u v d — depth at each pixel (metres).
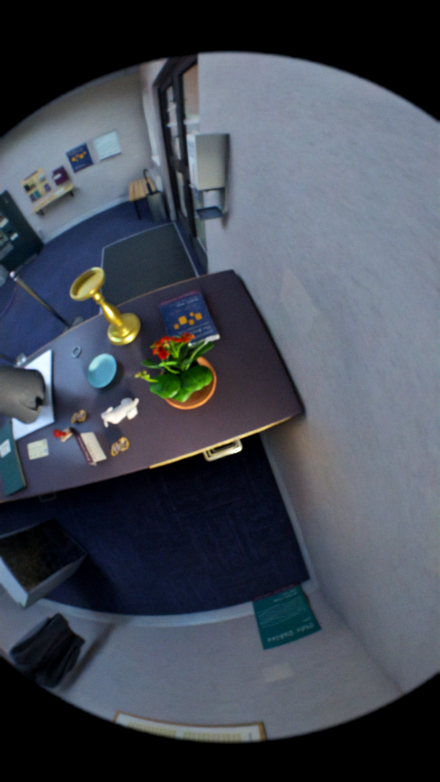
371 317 0.245
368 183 0.108
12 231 1.082
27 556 0.592
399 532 0.257
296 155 0.157
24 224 1.274
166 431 0.560
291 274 0.402
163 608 1.065
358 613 0.408
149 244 1.891
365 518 0.390
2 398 0.370
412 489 0.229
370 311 0.242
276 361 0.616
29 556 0.609
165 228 1.976
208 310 0.650
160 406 0.575
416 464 0.220
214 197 0.557
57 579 0.707
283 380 0.603
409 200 0.080
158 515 1.296
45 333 1.609
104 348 0.612
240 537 1.278
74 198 1.621
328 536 0.676
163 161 1.078
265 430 1.290
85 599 0.981
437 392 0.166
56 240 2.090
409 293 0.161
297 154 0.154
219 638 0.733
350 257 0.225
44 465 0.510
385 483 0.305
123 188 1.988
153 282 1.736
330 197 0.180
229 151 0.279
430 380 0.174
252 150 0.220
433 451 0.183
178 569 1.191
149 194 1.620
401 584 0.213
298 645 0.513
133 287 1.723
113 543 1.208
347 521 0.492
